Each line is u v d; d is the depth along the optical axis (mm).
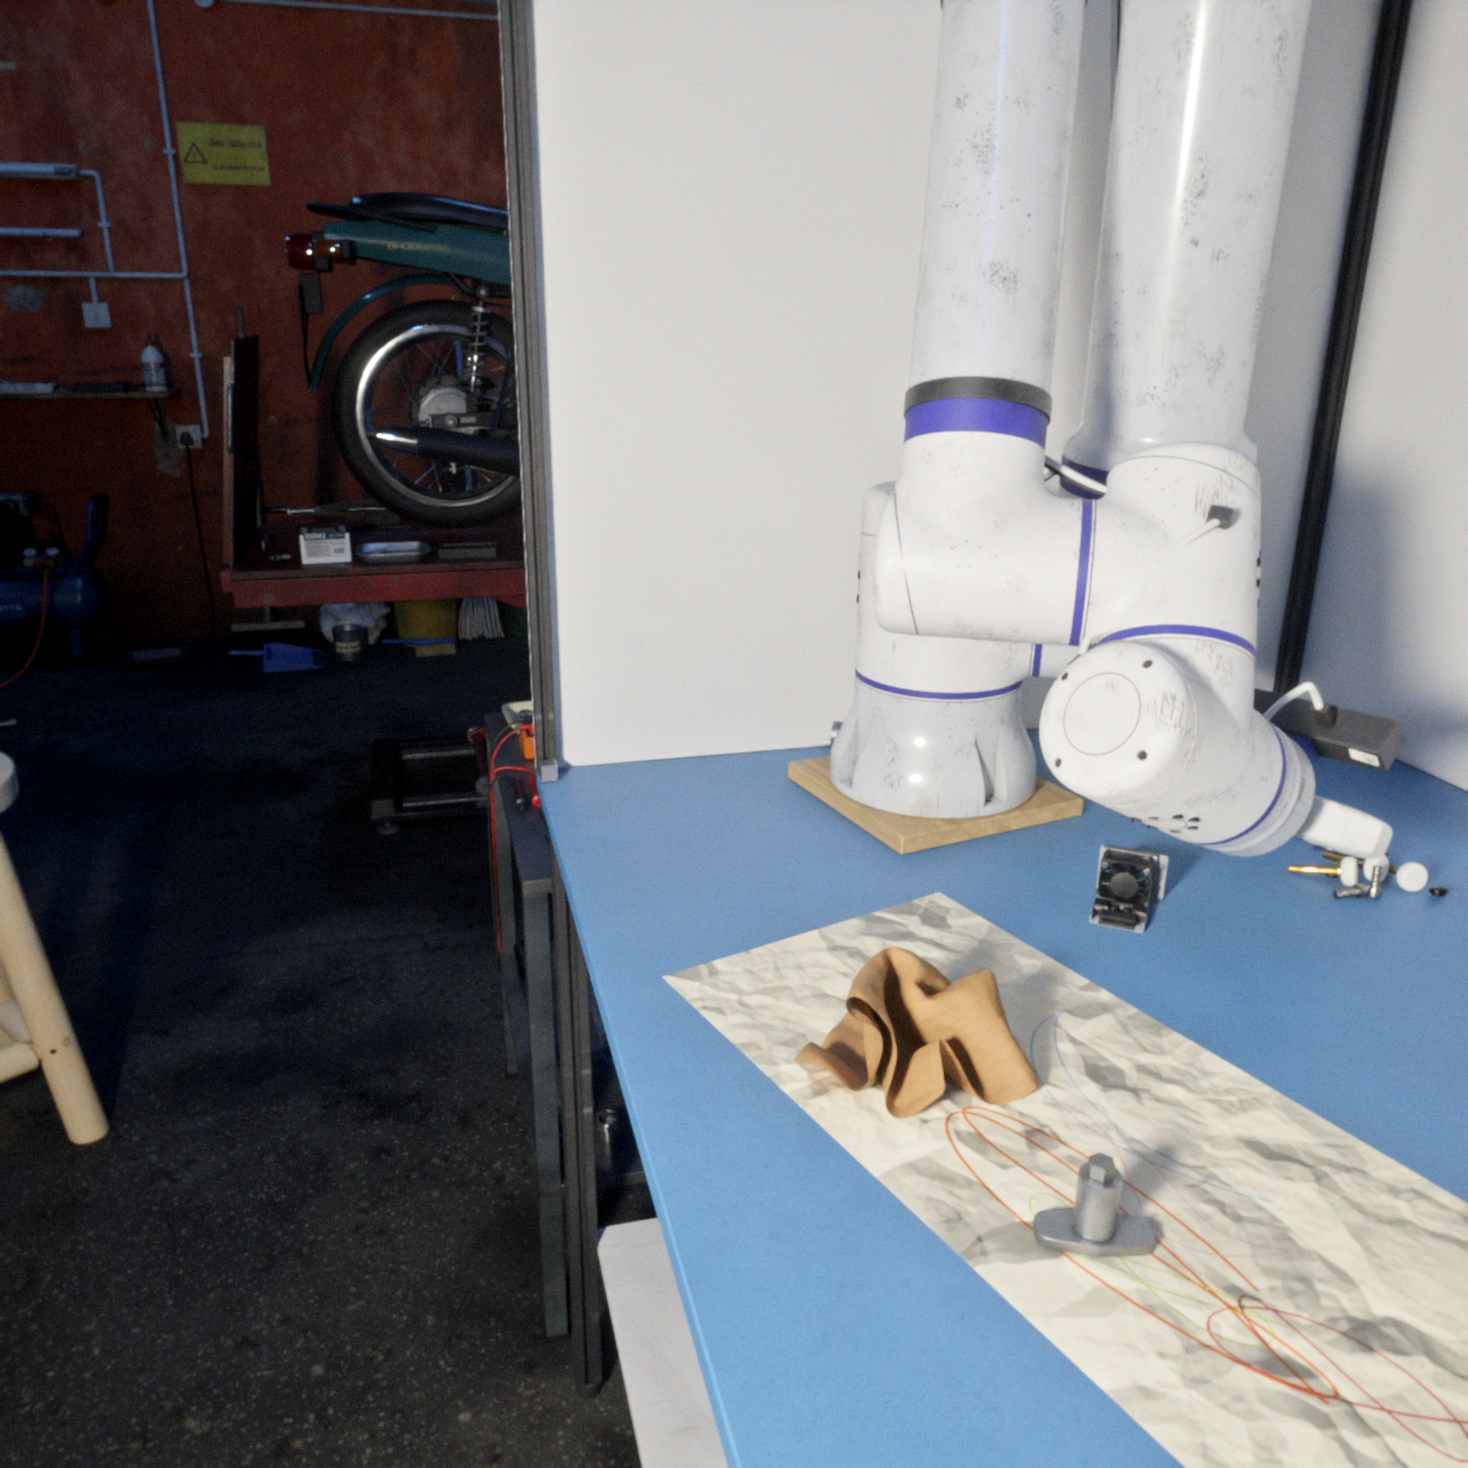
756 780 1227
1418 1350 555
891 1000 761
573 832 1100
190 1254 1701
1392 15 1211
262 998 2335
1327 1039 795
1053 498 812
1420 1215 639
